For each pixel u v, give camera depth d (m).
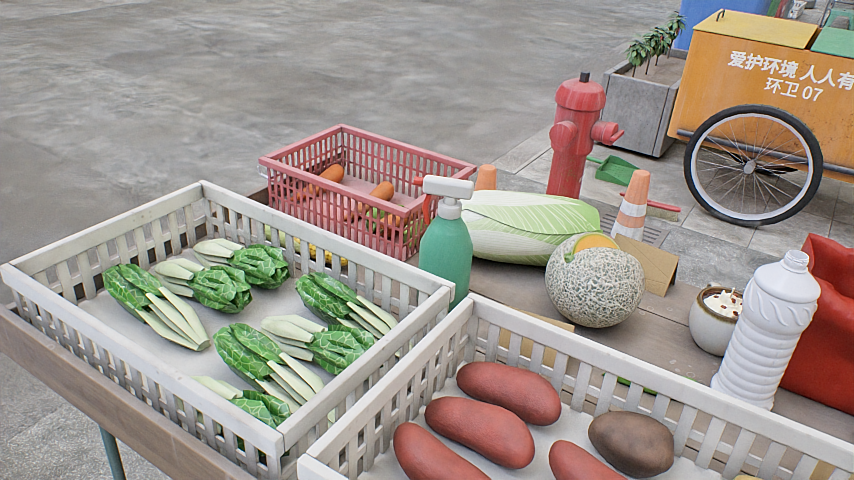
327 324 1.045
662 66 3.947
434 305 0.915
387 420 0.806
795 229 3.033
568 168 2.846
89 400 0.864
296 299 1.097
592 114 2.708
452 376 0.957
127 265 1.067
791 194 3.363
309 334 0.939
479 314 0.931
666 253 1.176
